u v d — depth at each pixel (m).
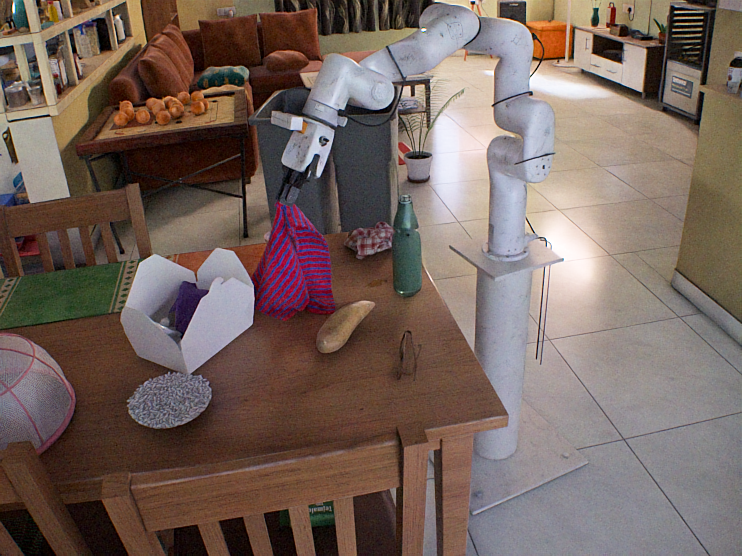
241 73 5.045
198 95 3.730
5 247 1.668
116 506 0.747
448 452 1.140
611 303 2.760
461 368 1.184
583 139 4.823
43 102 3.103
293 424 1.075
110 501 0.739
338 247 1.659
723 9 2.249
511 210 1.615
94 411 1.126
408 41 1.320
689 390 2.213
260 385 1.173
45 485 0.848
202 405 1.087
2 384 0.995
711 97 2.406
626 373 2.329
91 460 1.015
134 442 1.051
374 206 2.547
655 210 3.600
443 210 3.753
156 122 3.419
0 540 0.895
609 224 3.466
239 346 1.289
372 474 0.823
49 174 3.173
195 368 1.221
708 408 2.121
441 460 1.149
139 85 4.137
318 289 1.432
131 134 3.270
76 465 1.005
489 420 1.060
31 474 0.808
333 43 7.822
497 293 1.705
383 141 2.414
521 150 1.507
